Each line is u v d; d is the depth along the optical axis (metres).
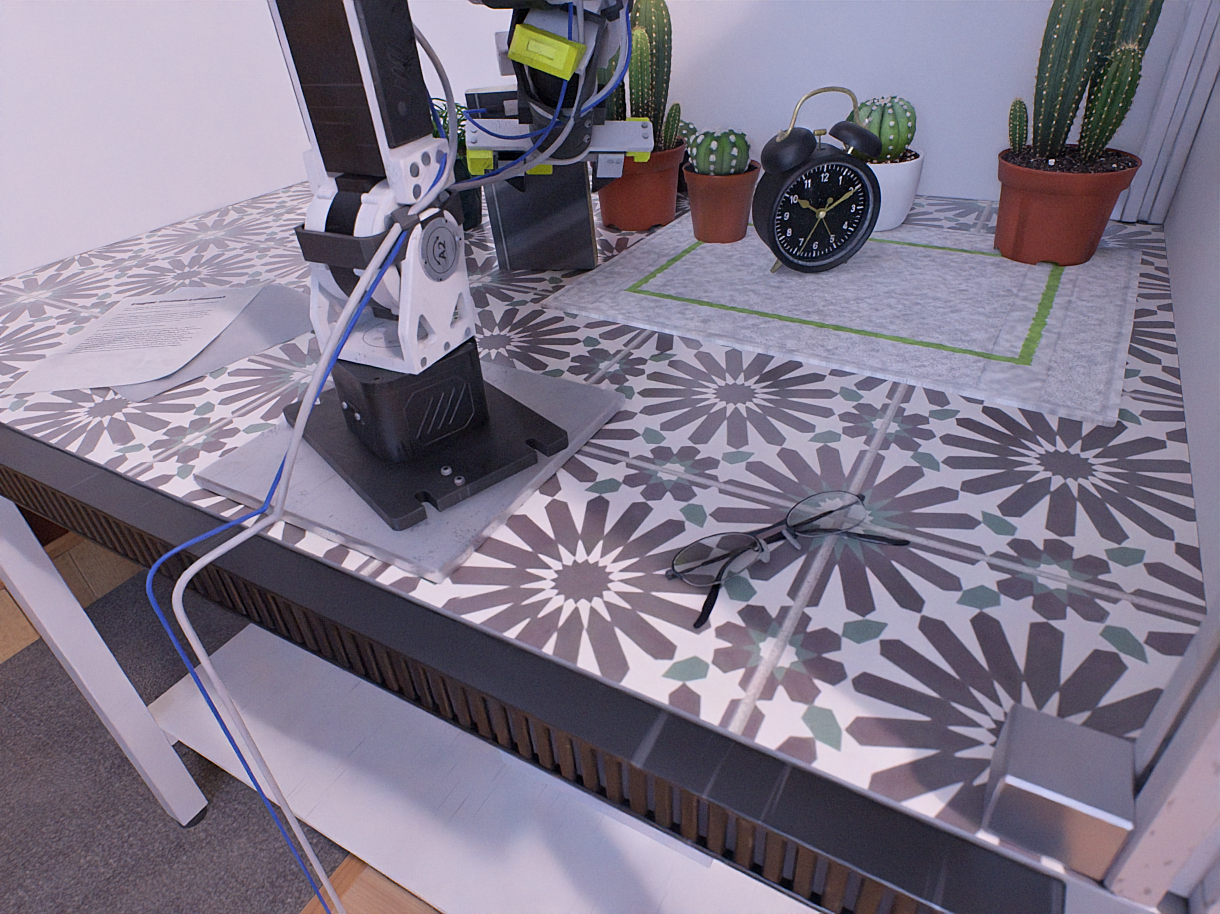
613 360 0.612
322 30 0.374
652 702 0.337
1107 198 0.675
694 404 0.547
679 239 0.841
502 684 0.350
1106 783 0.254
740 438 0.506
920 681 0.335
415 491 0.443
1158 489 0.437
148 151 0.971
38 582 0.926
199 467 0.513
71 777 1.317
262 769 0.497
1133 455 0.466
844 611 0.372
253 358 0.652
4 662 1.550
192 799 1.209
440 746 1.060
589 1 0.548
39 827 1.242
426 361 0.446
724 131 0.781
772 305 0.677
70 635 0.976
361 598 0.403
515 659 0.362
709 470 0.477
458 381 0.472
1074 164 0.696
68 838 1.224
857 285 0.704
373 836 0.957
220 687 0.451
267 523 0.424
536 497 0.464
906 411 0.523
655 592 0.390
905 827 0.284
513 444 0.479
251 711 1.129
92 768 1.330
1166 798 0.227
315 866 0.568
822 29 0.902
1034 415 0.510
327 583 0.414
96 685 1.023
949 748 0.307
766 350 0.604
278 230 0.968
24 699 1.467
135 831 1.227
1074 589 0.376
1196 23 0.710
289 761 1.054
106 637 1.593
